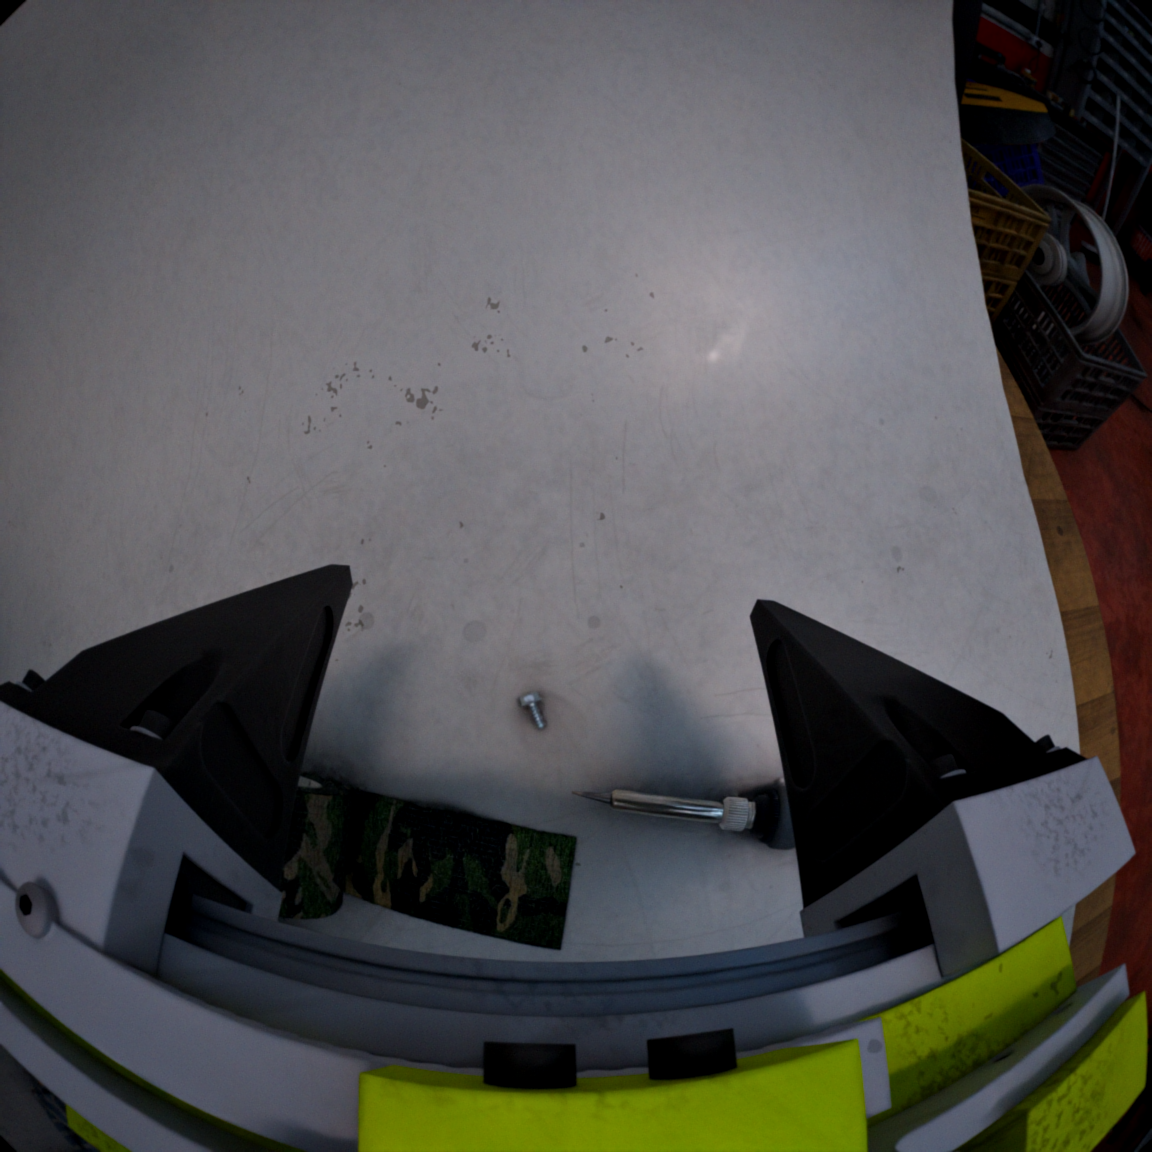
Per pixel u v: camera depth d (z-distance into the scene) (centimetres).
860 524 21.0
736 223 20.2
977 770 5.1
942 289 20.3
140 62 7.8
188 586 23.4
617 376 22.4
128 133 12.0
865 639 19.7
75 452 24.2
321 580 8.9
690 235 20.6
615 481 22.3
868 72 13.8
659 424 22.2
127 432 23.8
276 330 22.3
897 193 18.4
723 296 21.4
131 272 19.4
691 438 22.1
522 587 21.7
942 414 21.2
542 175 19.5
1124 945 52.2
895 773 5.7
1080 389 78.3
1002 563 19.9
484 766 19.6
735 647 20.2
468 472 22.7
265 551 23.3
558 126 18.0
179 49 8.7
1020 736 5.8
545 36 14.4
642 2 12.6
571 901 17.6
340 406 23.1
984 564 20.0
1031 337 84.0
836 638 9.0
